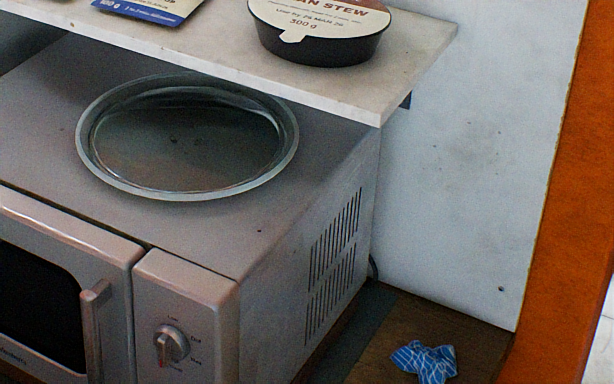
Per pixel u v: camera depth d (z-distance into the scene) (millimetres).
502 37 1198
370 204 1329
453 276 1408
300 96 1102
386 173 1388
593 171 1233
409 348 1341
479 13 1200
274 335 1159
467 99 1264
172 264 1051
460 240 1373
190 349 1055
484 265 1370
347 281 1381
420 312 1434
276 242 1083
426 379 1314
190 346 1053
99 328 1081
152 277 1038
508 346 1382
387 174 1388
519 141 1251
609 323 2579
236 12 1252
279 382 1223
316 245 1195
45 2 1282
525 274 1340
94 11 1259
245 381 1122
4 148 1230
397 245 1438
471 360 1357
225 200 1139
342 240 1272
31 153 1220
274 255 1085
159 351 1044
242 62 1149
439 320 1421
